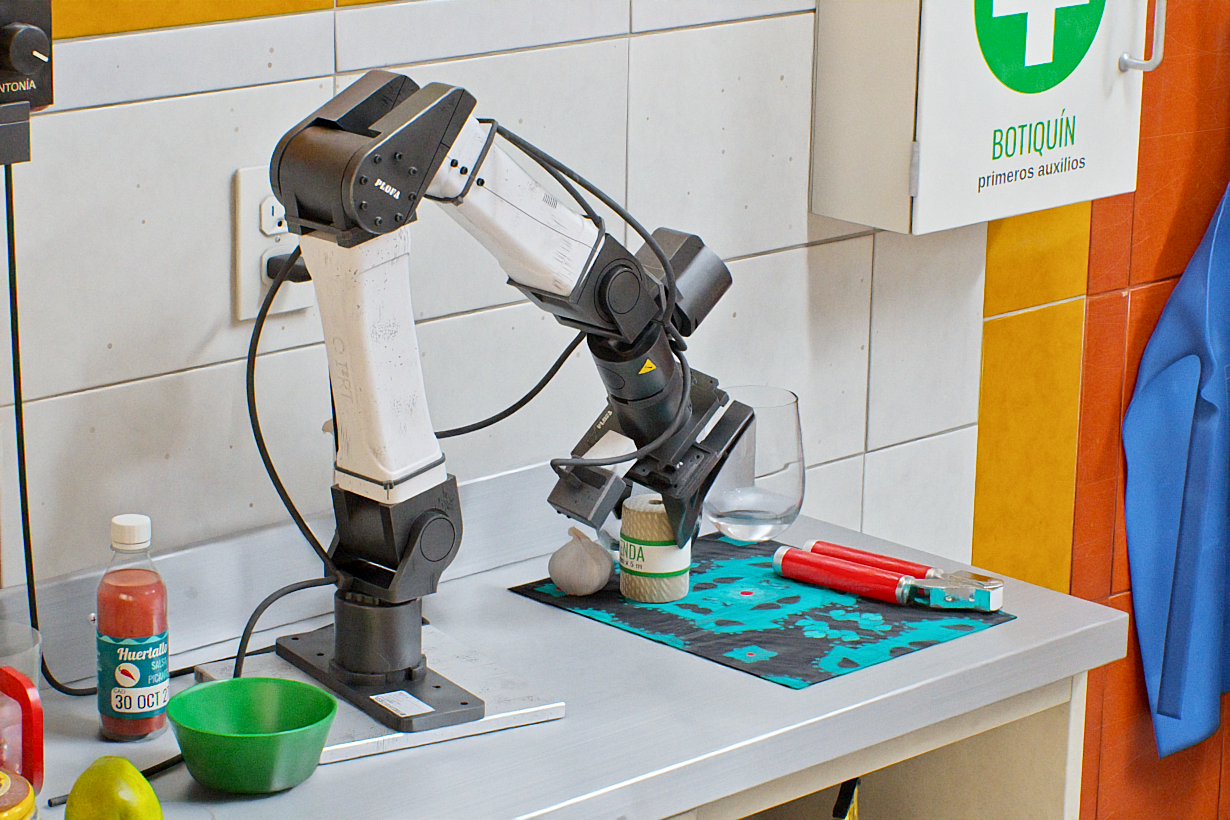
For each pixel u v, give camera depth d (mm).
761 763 2493
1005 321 3273
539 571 2841
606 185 2868
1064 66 3055
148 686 2438
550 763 2427
